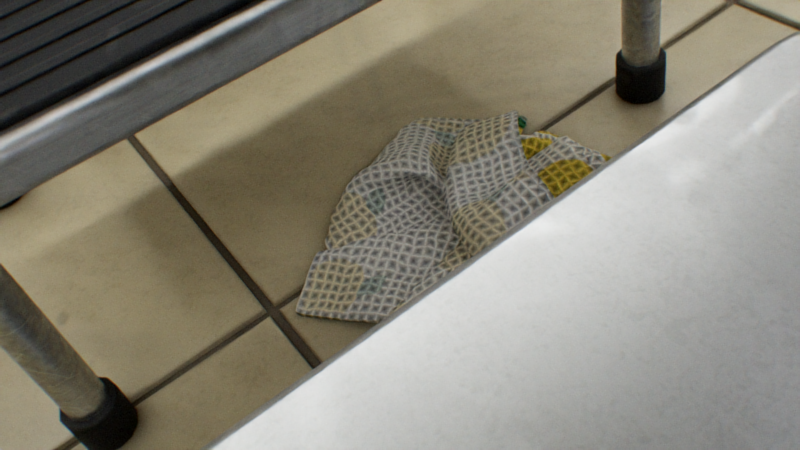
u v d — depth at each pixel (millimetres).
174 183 615
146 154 650
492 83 620
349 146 603
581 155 492
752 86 409
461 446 308
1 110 334
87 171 644
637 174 384
